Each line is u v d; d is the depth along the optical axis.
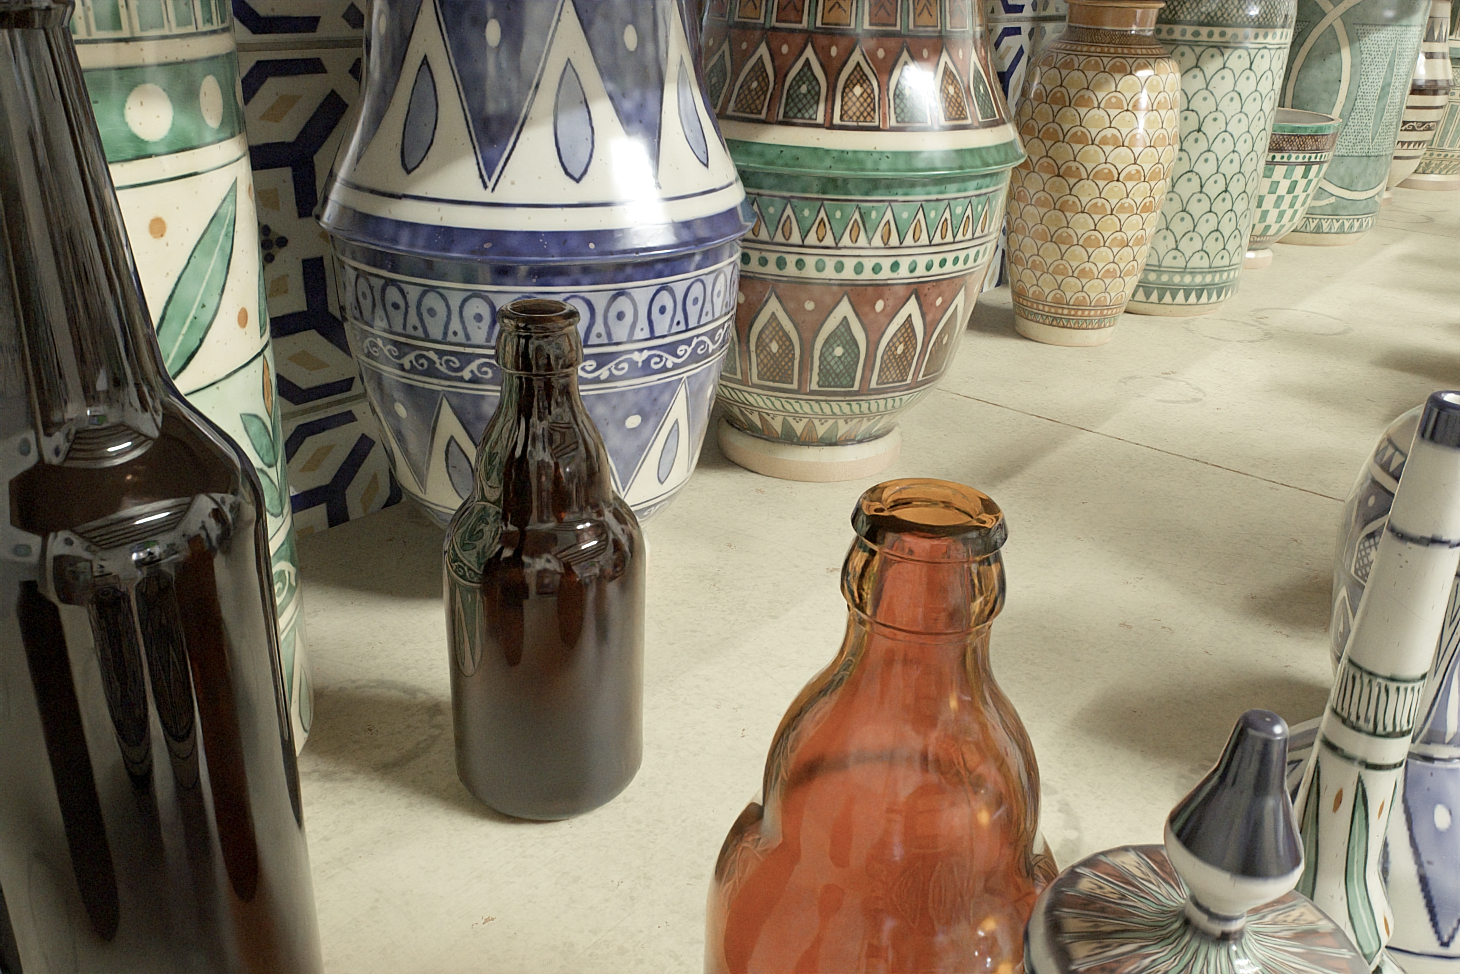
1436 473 0.208
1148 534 0.666
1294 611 0.592
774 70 0.598
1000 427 0.808
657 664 0.527
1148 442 0.794
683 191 0.476
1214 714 0.508
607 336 0.475
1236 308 1.113
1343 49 1.282
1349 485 0.740
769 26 0.598
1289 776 0.334
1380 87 1.299
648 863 0.413
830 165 0.589
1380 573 0.220
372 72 0.472
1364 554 0.438
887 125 0.593
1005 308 1.082
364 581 0.584
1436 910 0.306
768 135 0.596
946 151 0.602
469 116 0.449
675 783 0.453
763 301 0.636
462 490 0.511
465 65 0.446
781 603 0.580
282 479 0.405
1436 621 0.218
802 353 0.648
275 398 0.397
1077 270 0.941
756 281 0.630
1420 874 0.306
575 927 0.385
